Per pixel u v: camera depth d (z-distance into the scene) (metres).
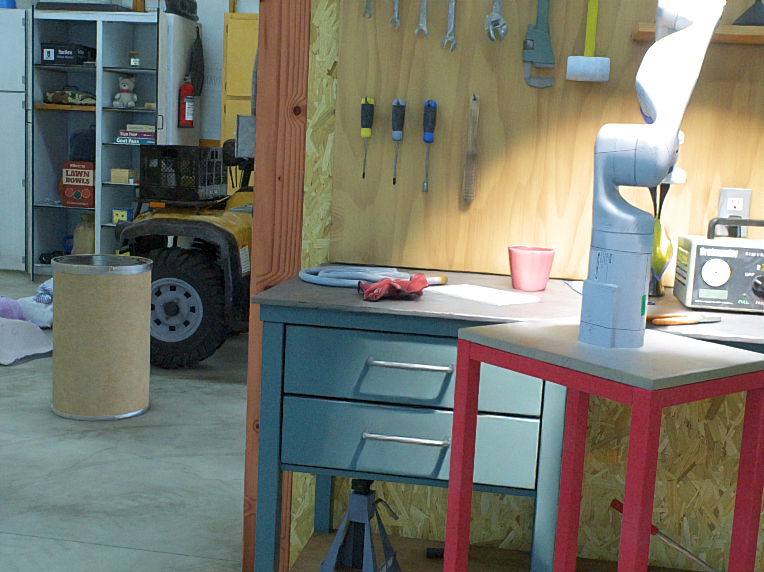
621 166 1.446
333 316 2.002
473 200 2.529
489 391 1.976
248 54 7.541
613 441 2.572
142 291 4.227
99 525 3.084
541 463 1.975
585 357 1.399
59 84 8.436
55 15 7.850
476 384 1.576
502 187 2.512
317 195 2.618
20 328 5.251
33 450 3.758
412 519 2.693
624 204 1.475
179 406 4.460
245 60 7.551
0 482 3.408
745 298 2.097
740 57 2.376
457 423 1.584
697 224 2.444
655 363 1.383
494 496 2.646
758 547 2.545
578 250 2.501
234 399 4.625
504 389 1.971
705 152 2.418
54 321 4.208
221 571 2.804
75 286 4.100
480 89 2.489
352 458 2.044
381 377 2.010
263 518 2.092
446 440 1.976
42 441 3.870
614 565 2.556
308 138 2.602
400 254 2.580
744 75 2.379
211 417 4.314
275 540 2.097
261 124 2.619
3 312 5.656
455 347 1.976
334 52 2.560
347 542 2.435
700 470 2.544
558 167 2.482
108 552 2.891
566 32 2.436
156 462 3.694
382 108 2.537
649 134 1.433
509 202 2.514
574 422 1.752
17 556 2.833
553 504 1.982
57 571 2.751
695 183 2.432
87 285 4.091
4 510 3.164
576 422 1.749
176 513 3.212
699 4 1.683
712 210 2.433
